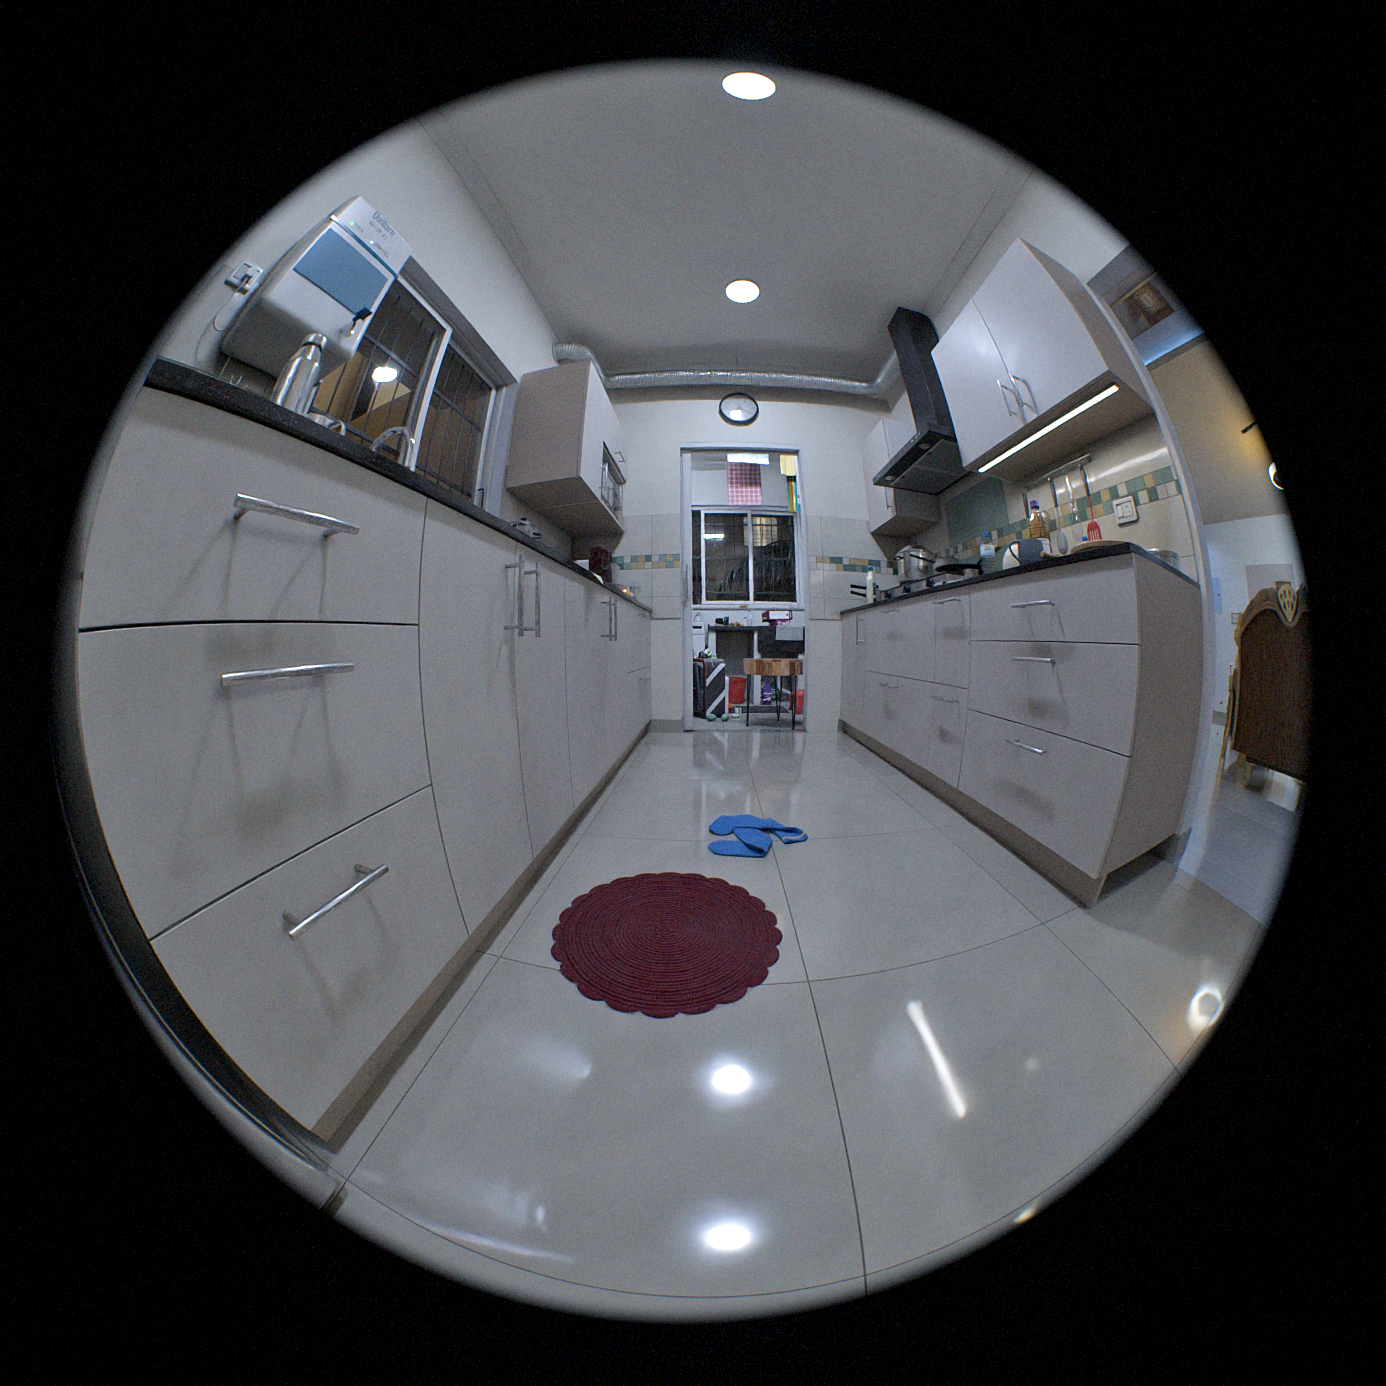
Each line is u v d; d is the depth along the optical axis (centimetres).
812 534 255.0
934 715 139.1
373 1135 13.3
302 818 26.6
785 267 128.7
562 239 102.8
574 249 112.6
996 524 146.8
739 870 99.8
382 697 41.5
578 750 122.3
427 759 51.1
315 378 25.7
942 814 121.1
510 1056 38.1
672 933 73.5
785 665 272.7
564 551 254.9
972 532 169.7
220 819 15.8
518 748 81.6
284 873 22.4
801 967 61.1
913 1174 12.9
